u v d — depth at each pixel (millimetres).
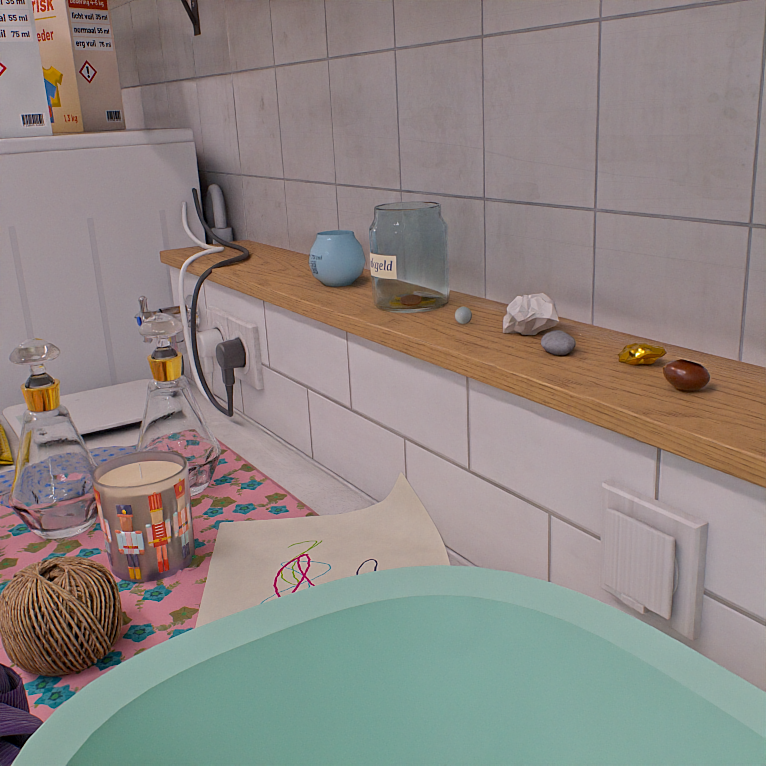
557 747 477
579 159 741
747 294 628
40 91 1228
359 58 999
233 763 460
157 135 1311
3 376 1274
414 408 799
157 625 703
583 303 771
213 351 1154
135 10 1605
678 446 526
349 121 1045
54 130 1475
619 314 737
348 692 492
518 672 486
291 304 951
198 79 1416
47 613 618
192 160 1348
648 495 571
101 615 642
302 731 481
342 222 1109
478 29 817
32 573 649
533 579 490
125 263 1330
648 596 566
